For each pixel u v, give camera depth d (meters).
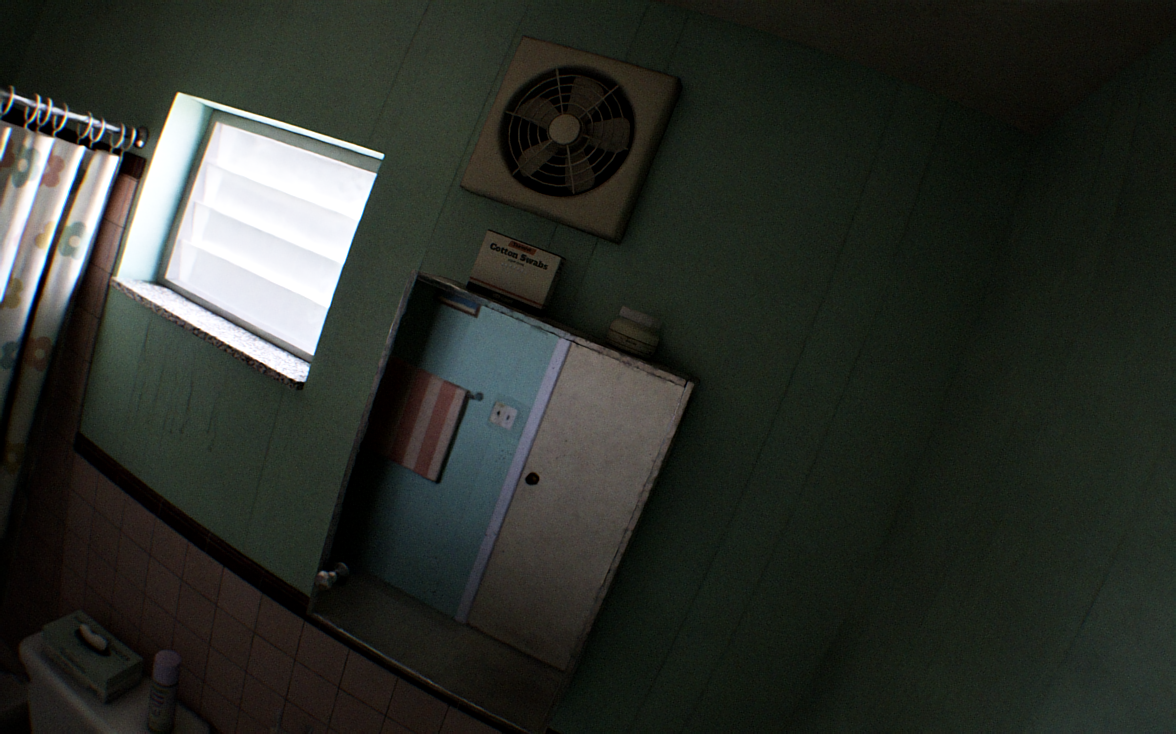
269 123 1.209
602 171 0.936
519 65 0.957
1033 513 0.520
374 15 1.061
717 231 0.951
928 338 0.893
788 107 0.926
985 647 0.499
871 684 0.706
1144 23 0.497
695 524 0.964
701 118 0.952
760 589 0.946
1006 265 0.823
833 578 0.924
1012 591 0.498
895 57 0.834
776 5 0.834
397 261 1.053
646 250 0.972
